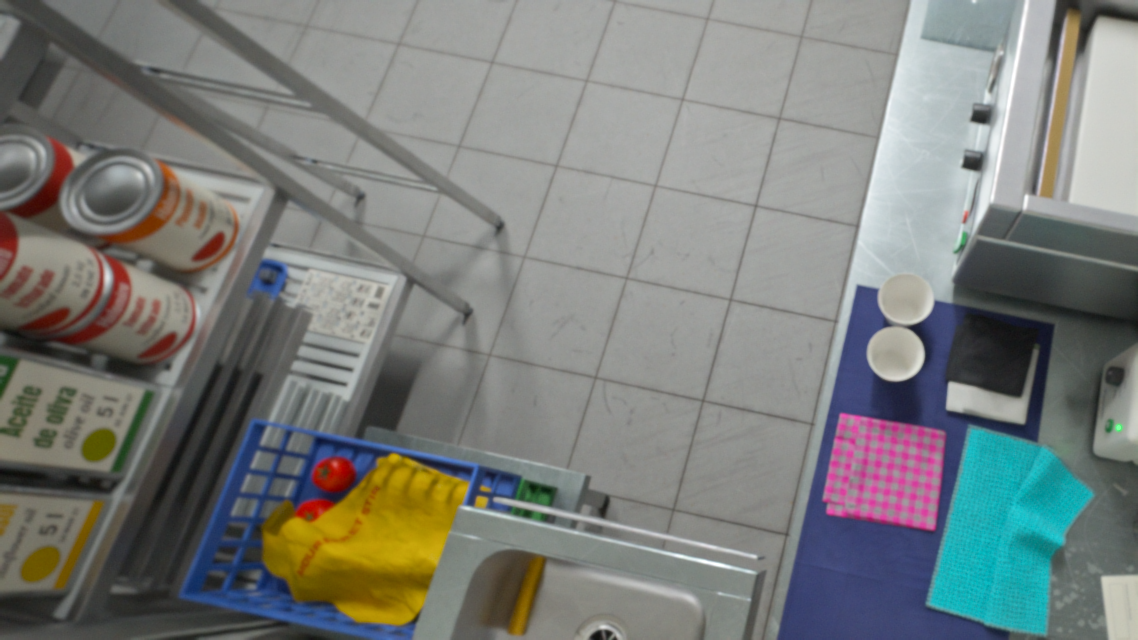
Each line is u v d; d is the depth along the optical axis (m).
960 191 0.960
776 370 1.827
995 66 0.859
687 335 1.849
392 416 1.789
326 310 1.591
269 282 1.599
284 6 2.095
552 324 1.854
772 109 2.020
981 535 0.841
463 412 1.793
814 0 2.115
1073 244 0.735
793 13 2.103
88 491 1.056
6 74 0.832
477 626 0.888
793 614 0.821
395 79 2.036
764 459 1.769
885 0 2.117
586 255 1.903
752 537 1.721
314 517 1.208
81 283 0.979
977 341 0.895
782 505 1.741
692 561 0.855
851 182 1.964
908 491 0.853
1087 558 0.840
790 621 0.819
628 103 2.022
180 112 1.009
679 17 2.096
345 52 2.057
